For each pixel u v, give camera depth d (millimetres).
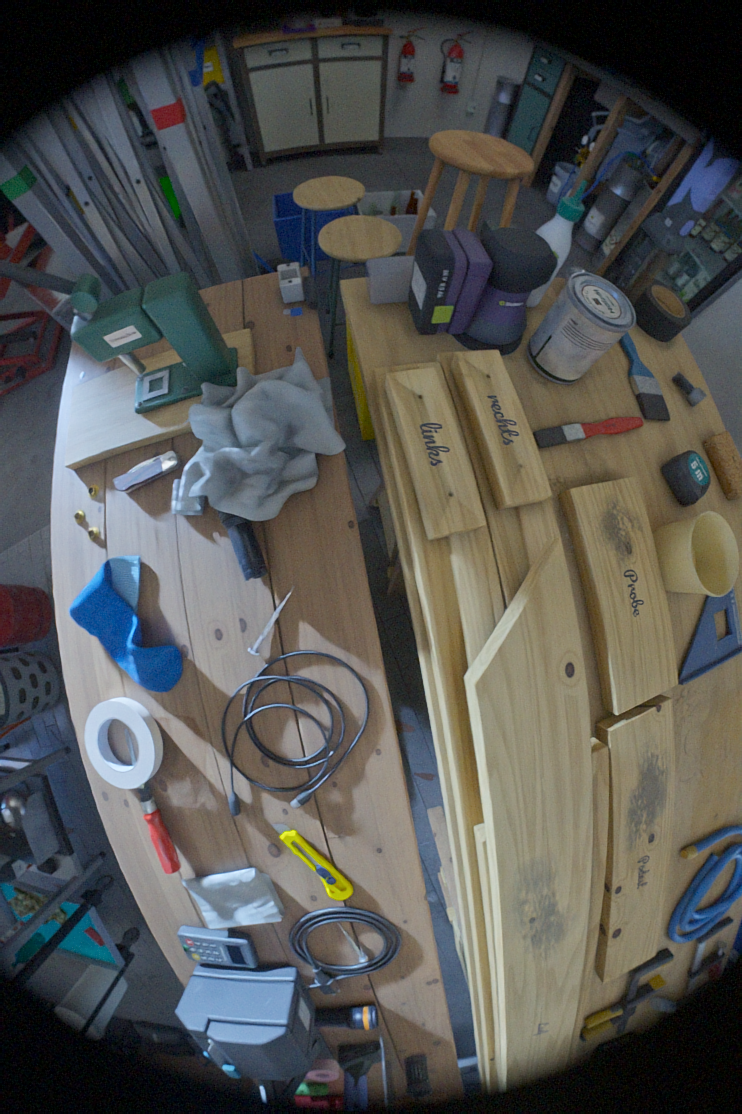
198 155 264
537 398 370
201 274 475
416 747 1072
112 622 351
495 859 233
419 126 1454
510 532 322
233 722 351
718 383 857
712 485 362
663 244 210
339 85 977
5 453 1201
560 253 288
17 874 694
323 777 344
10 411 1231
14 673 869
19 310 1330
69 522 378
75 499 382
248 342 390
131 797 335
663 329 365
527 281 267
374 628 366
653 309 351
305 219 990
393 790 343
